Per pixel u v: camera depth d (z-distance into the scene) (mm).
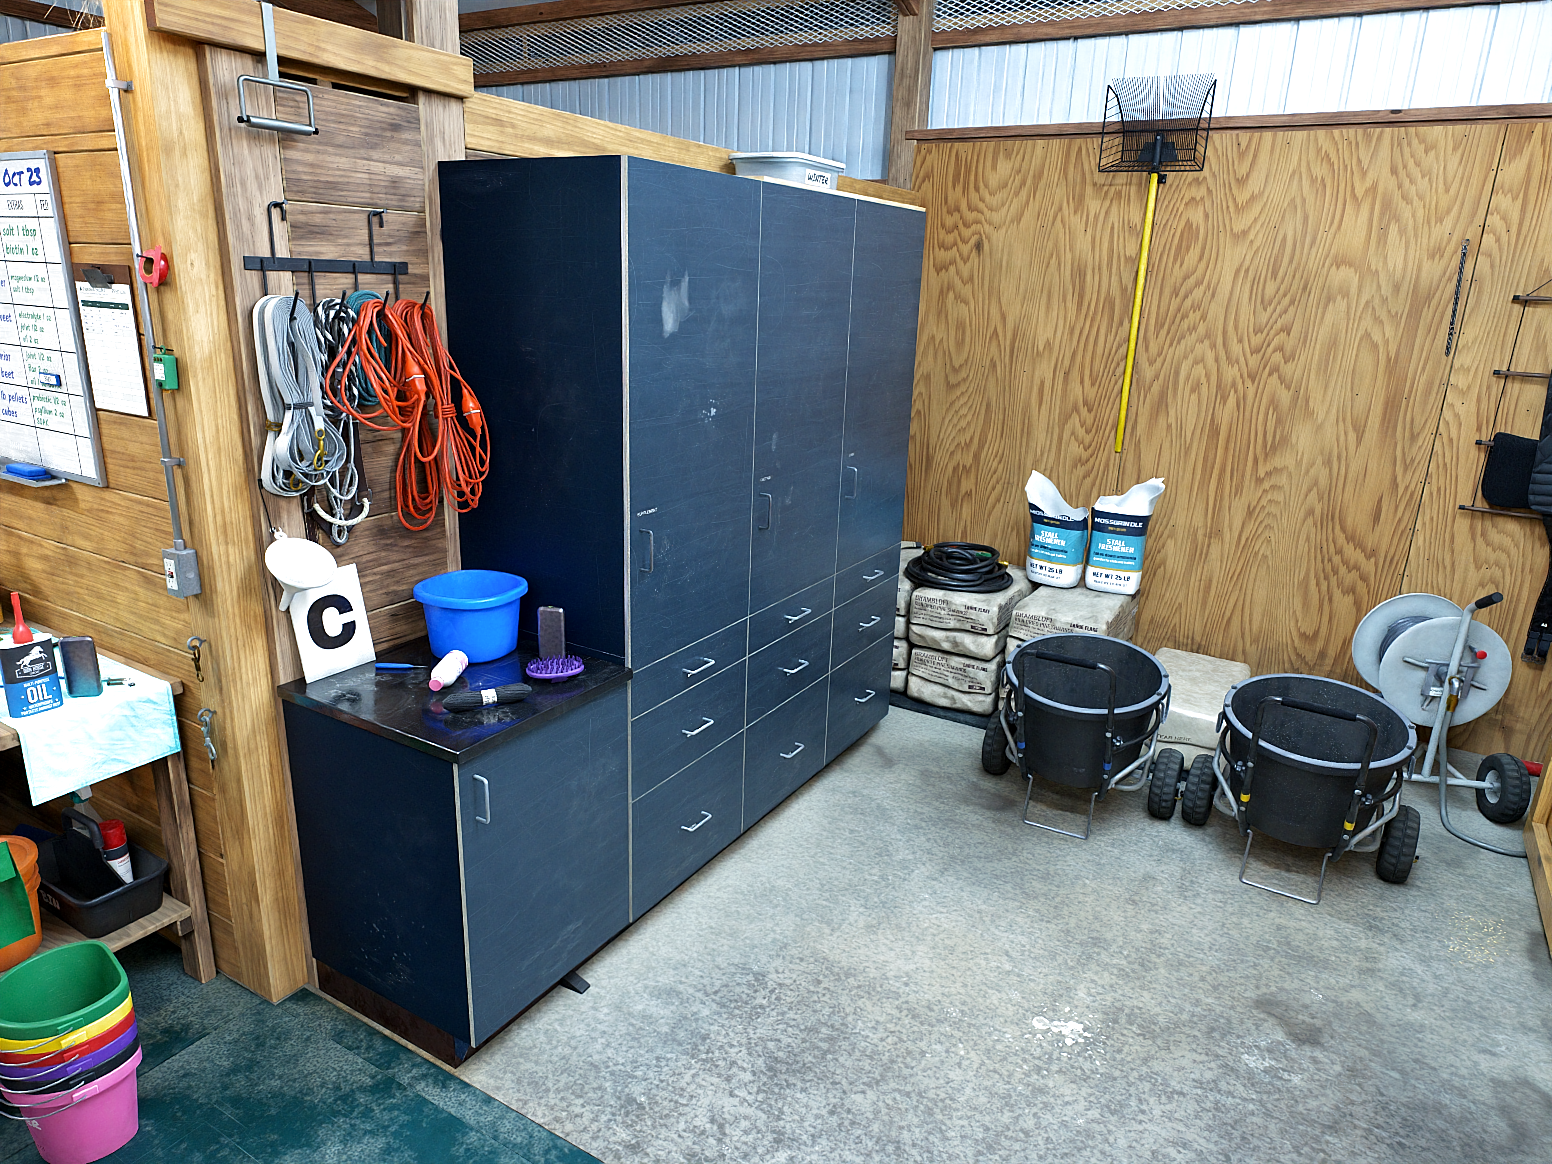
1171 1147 2251
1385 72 4039
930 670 4464
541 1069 2404
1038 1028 2598
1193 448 4574
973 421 5076
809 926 2973
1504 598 4101
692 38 5914
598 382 2396
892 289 3488
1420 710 3739
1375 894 3239
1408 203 3956
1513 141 3750
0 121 2259
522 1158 2162
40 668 2181
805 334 3024
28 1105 1981
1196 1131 2296
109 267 2164
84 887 2587
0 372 2511
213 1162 2125
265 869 2486
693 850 3007
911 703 4530
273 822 2481
